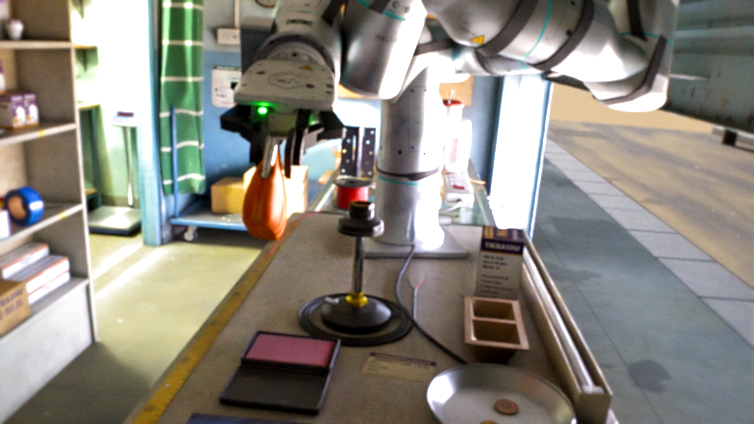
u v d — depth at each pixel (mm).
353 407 628
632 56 787
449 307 891
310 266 1019
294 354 700
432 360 735
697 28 1570
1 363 1866
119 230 3705
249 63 664
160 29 3336
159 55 3355
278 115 561
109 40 3888
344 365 710
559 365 702
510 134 3617
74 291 2248
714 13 1494
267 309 845
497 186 3715
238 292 891
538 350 775
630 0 808
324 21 689
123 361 2313
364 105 3883
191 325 2649
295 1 717
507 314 825
